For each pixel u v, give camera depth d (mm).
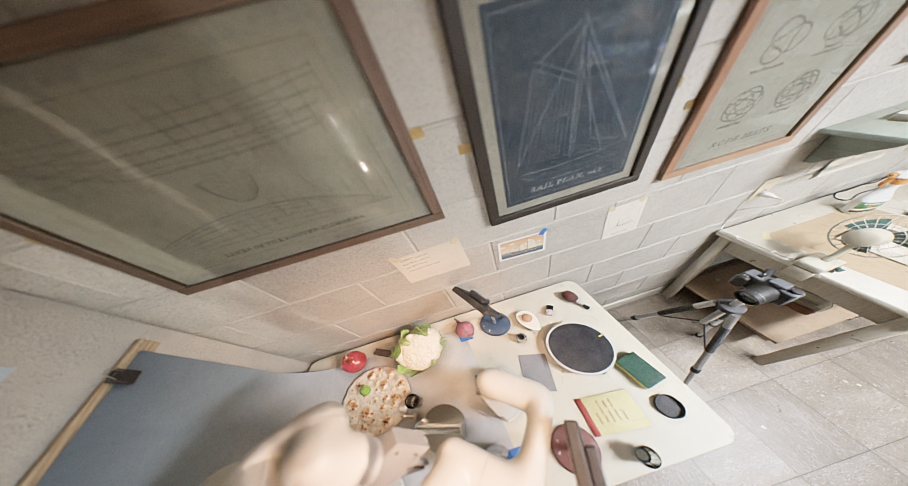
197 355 659
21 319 434
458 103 392
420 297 841
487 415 717
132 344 541
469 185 524
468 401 756
